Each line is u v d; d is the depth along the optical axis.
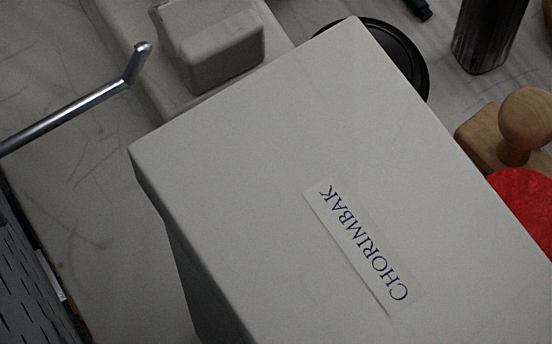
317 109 0.384
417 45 0.665
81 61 0.661
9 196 0.673
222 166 0.376
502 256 0.363
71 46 0.665
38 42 0.666
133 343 0.596
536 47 0.664
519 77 0.656
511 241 0.365
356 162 0.376
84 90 0.654
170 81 0.586
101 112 0.648
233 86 0.387
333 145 0.379
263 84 0.387
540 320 0.355
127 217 0.623
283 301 0.358
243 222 0.368
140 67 0.374
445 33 0.668
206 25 0.555
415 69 0.539
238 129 0.381
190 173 0.375
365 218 0.368
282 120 0.382
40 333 0.302
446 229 0.367
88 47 0.664
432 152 0.378
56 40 0.666
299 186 0.373
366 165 0.376
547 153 0.621
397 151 0.378
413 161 0.376
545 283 0.360
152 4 0.604
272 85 0.387
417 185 0.373
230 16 0.558
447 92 0.653
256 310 0.357
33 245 0.680
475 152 0.622
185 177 0.374
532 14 0.673
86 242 0.618
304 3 0.676
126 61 0.601
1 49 0.664
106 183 0.631
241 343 0.428
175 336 0.597
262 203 0.371
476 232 0.367
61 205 0.626
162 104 0.582
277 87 0.387
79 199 0.627
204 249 0.364
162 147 0.378
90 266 0.612
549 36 0.667
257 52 0.576
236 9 0.558
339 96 0.386
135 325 0.600
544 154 0.619
